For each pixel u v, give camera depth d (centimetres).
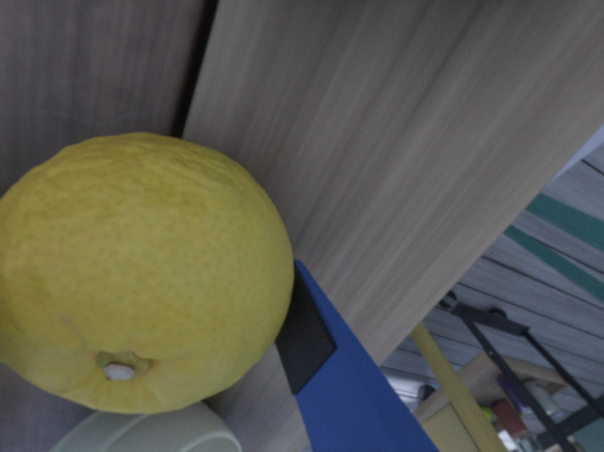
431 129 9.3
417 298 13.3
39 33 7.2
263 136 9.0
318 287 8.4
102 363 5.1
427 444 5.6
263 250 5.7
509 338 139.1
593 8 8.0
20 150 8.5
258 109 8.5
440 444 40.9
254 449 19.2
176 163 5.3
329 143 9.3
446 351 139.7
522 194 10.9
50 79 7.7
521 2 7.8
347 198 10.3
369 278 12.4
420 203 10.7
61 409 15.0
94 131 8.4
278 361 14.7
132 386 5.7
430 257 12.1
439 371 43.4
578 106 9.4
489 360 87.5
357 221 10.9
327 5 7.4
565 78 8.9
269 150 9.2
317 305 7.8
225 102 8.4
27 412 14.9
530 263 114.7
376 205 10.6
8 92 7.7
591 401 90.6
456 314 105.9
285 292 6.5
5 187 9.0
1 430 15.5
